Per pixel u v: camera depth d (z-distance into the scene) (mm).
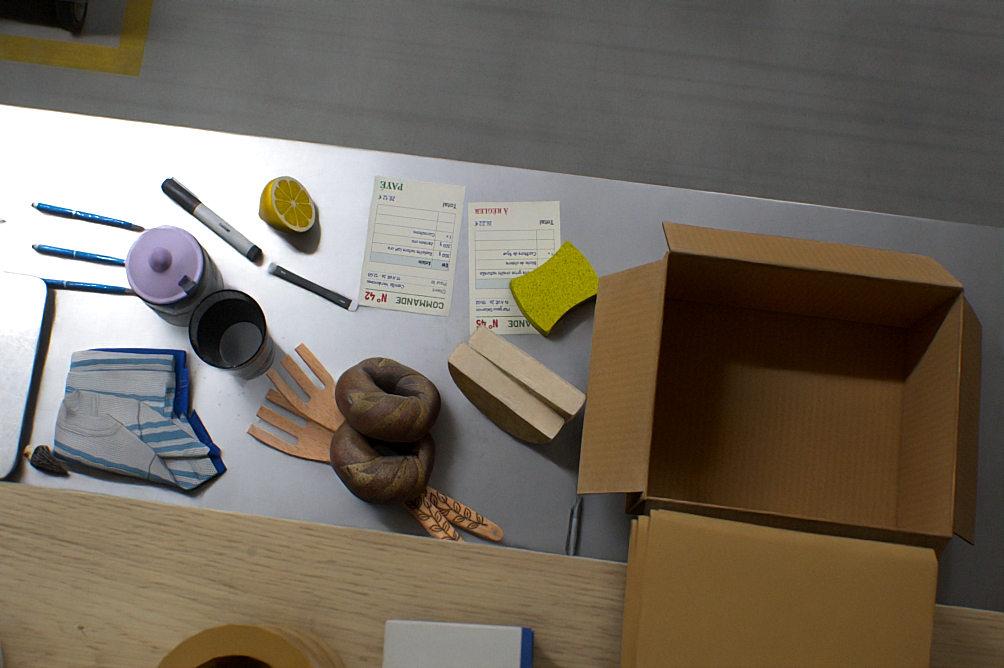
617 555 1395
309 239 1464
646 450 1247
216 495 1407
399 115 2447
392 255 1460
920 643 796
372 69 2465
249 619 872
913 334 1416
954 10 2491
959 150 2435
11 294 1432
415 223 1467
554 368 1435
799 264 1282
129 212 1470
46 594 875
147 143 1487
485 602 874
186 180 1478
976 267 1459
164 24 2483
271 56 2470
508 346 1375
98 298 1450
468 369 1363
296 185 1448
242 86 2458
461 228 1467
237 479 1410
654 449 1413
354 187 1477
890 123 2446
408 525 1401
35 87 2457
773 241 1363
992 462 1415
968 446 1298
